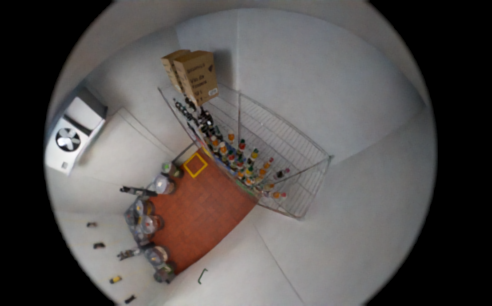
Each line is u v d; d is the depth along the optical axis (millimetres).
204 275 657
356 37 103
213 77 568
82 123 261
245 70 572
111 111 584
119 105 634
